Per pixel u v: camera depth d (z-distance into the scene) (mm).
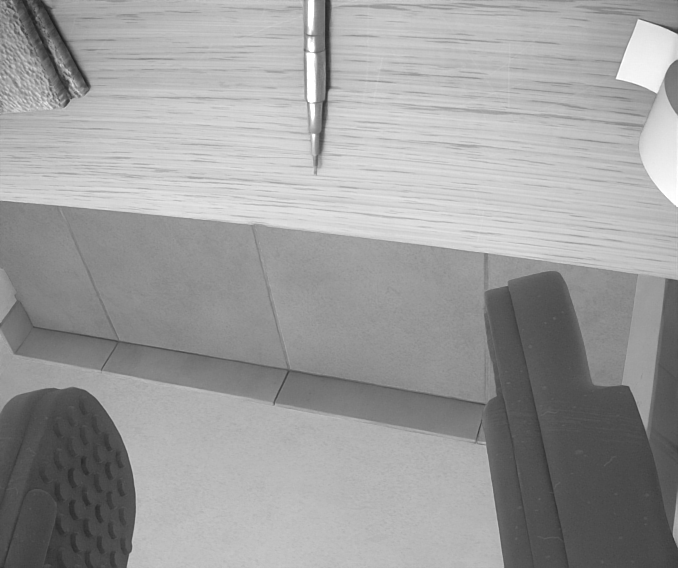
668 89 201
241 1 257
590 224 278
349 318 1581
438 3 237
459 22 240
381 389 1696
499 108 257
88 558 124
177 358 1823
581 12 225
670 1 214
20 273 1808
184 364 1810
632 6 218
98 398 1796
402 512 1525
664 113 200
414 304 1498
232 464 1642
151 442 1702
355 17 249
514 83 249
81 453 129
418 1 239
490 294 113
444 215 296
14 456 117
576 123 252
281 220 323
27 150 338
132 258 1650
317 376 1739
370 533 1507
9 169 350
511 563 85
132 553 1546
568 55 236
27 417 122
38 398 126
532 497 88
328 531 1521
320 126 279
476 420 1617
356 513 1537
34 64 287
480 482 1542
